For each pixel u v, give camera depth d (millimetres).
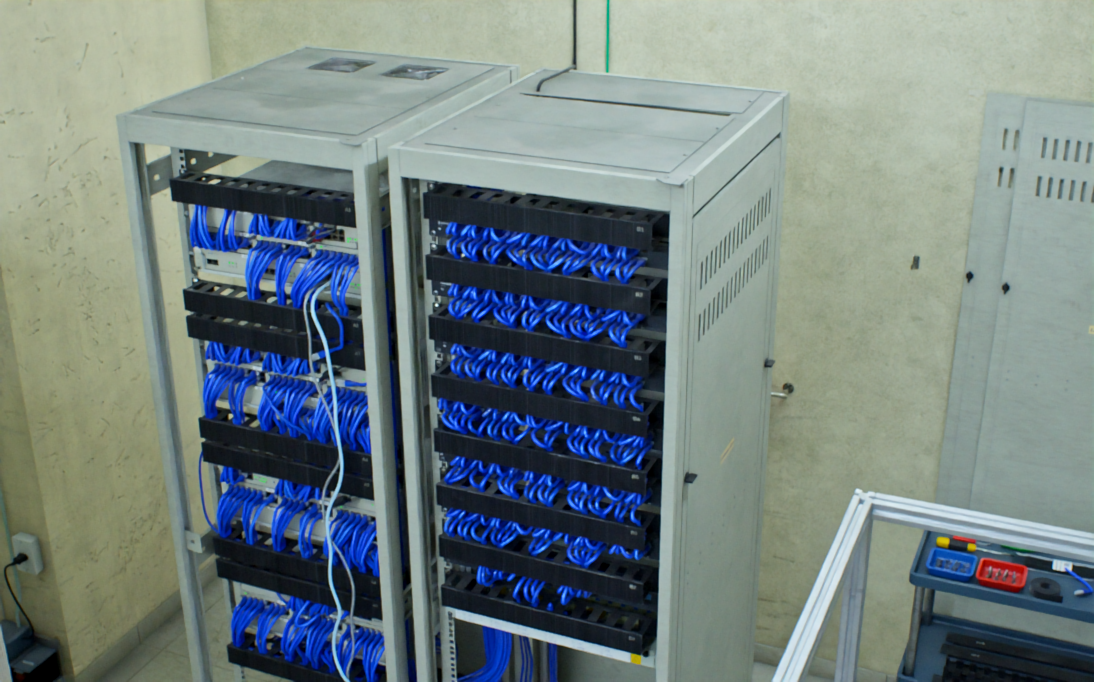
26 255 3903
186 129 2625
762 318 2915
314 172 3014
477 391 2602
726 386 2726
